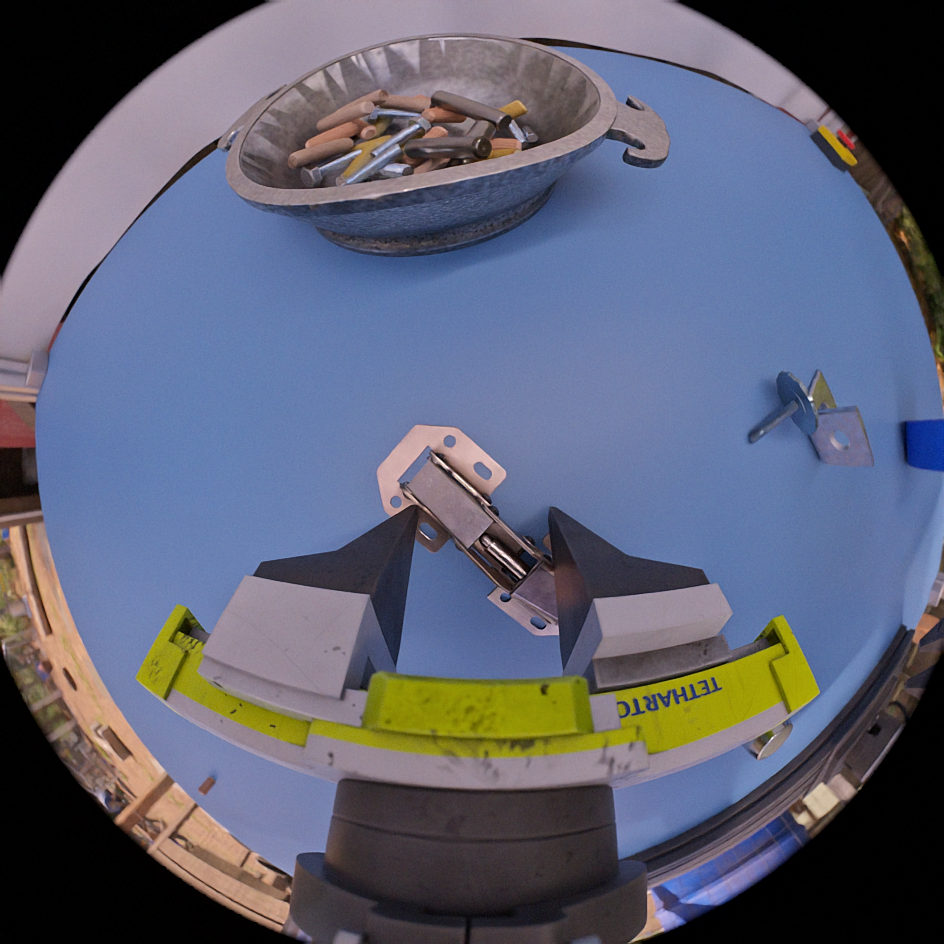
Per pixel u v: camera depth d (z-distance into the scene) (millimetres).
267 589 73
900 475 128
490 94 116
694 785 143
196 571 149
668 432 139
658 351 138
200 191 144
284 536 146
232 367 145
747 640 140
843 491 134
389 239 129
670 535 140
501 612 144
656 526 140
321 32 73
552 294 139
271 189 77
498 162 75
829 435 113
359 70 88
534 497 142
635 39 97
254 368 145
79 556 158
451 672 145
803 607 137
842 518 135
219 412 146
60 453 156
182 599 151
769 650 58
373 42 106
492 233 134
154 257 146
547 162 76
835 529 135
